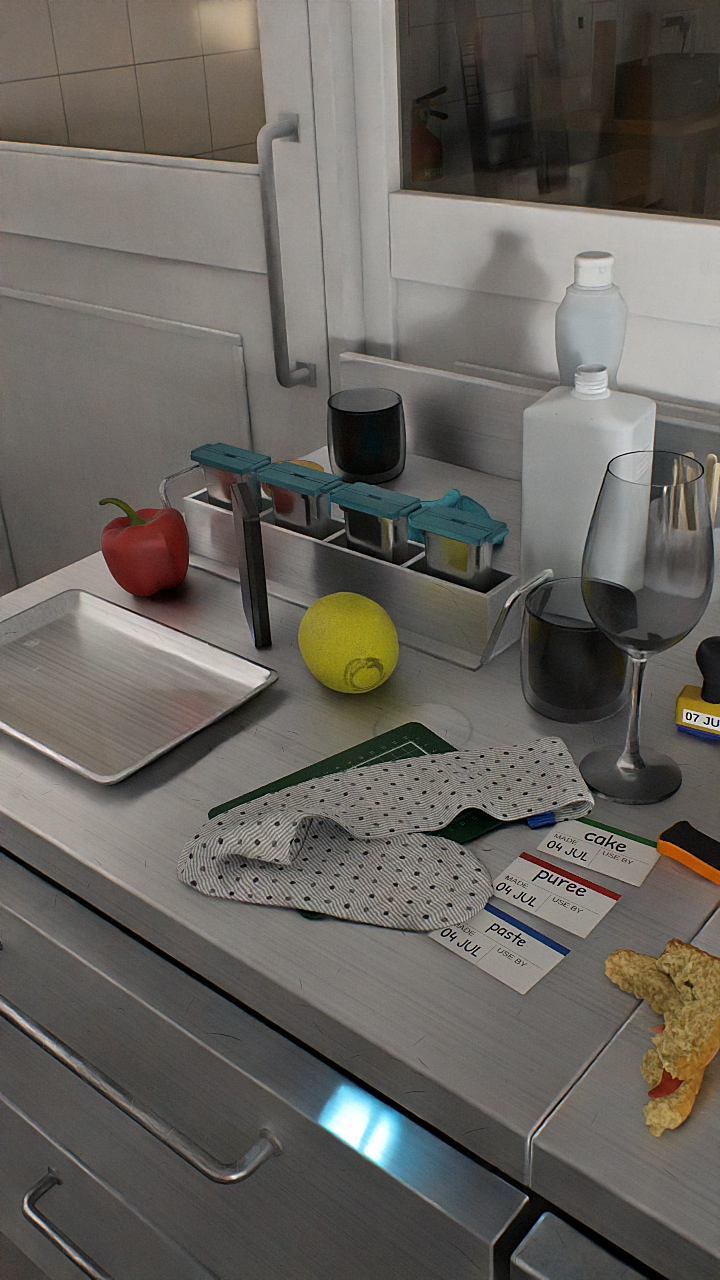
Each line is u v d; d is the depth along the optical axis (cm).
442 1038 65.2
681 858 76.0
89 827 82.3
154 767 88.0
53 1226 104.7
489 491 128.4
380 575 102.2
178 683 97.6
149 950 86.7
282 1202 81.1
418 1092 64.5
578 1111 60.8
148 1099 88.7
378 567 101.9
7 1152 116.6
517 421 127.0
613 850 77.6
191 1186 90.2
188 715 93.5
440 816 80.3
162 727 92.2
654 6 136.1
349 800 82.5
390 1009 67.1
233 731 91.5
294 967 70.2
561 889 74.7
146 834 81.4
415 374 133.3
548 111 332.0
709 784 83.2
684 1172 57.5
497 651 99.1
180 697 95.8
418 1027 65.9
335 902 73.8
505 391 126.4
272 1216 83.0
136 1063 87.4
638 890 74.4
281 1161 78.6
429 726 90.9
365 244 148.6
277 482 106.6
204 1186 88.6
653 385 132.5
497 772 84.5
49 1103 103.0
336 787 83.7
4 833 85.8
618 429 93.7
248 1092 77.6
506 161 292.3
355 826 79.3
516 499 126.2
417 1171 70.2
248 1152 77.0
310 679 97.4
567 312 103.0
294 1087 75.7
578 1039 64.7
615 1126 59.9
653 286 126.5
